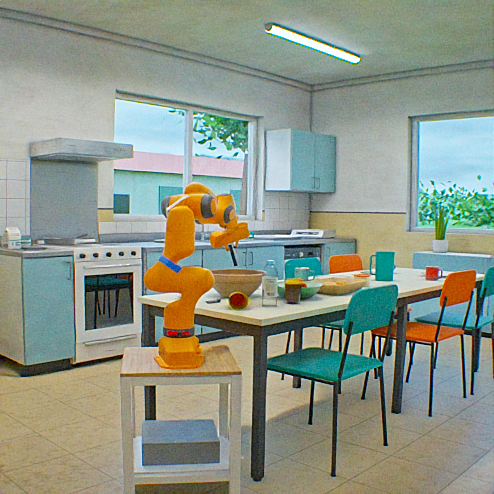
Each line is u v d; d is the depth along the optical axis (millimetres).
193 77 5198
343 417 2976
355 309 2257
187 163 5347
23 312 3511
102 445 2548
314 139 5978
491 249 5148
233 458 2024
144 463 2049
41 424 2773
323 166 6116
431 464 2362
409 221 5797
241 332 2243
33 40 4051
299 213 6423
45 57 4136
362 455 2478
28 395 3219
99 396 3260
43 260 3584
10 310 3637
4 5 3751
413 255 5344
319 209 6464
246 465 2376
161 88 4945
